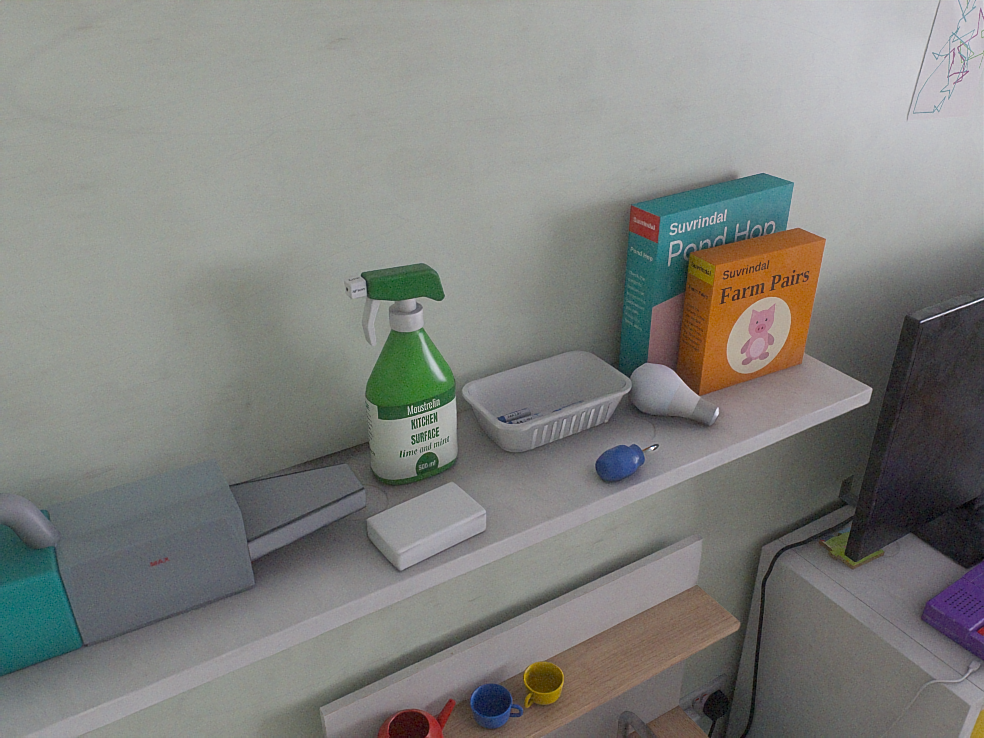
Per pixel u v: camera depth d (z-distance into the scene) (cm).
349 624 106.5
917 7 113.5
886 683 131.2
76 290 72.8
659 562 129.1
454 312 94.7
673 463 92.0
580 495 87.3
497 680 120.2
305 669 105.7
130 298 75.4
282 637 71.9
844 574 141.4
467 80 83.7
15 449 75.7
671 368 106.9
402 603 109.9
